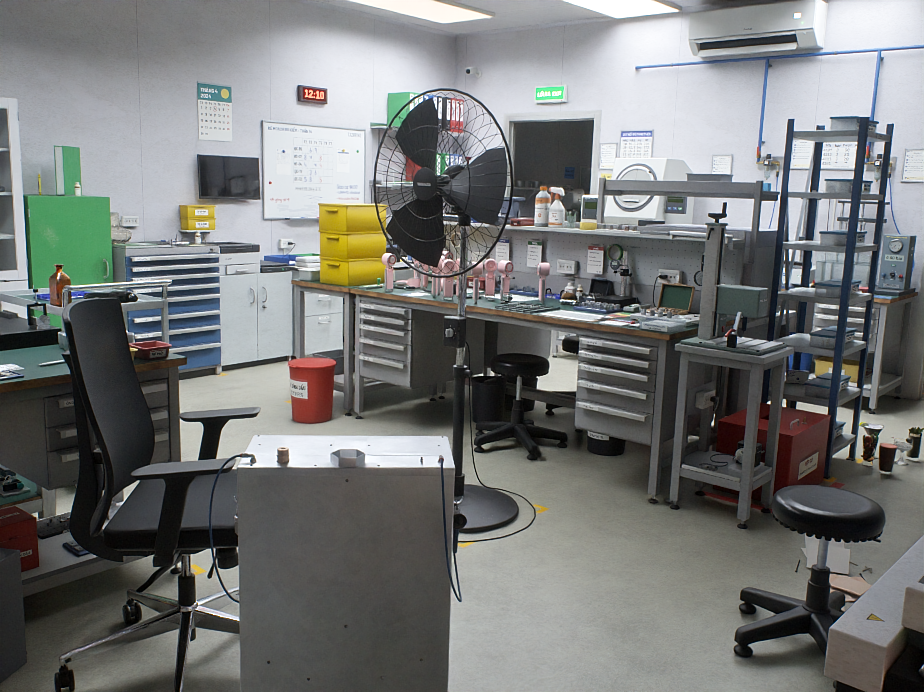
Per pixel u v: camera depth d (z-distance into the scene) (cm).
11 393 260.6
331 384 518.5
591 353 408.9
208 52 655.2
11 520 274.4
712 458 397.8
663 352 387.7
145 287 581.8
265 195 711.2
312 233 755.6
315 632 185.5
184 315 602.6
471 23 798.3
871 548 356.2
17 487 330.7
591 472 441.6
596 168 773.1
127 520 231.5
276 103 708.3
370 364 515.0
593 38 760.3
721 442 416.3
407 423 522.1
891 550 354.8
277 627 184.6
